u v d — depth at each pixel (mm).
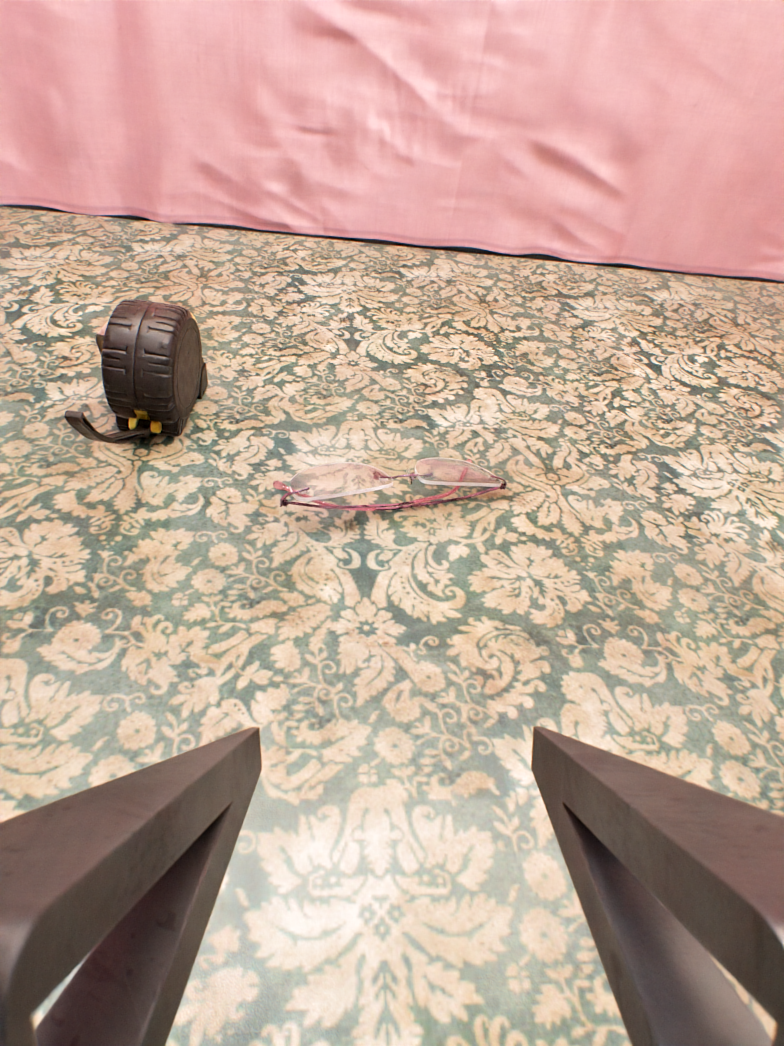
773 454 454
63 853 78
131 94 577
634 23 563
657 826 85
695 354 558
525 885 227
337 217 655
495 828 240
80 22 541
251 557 326
